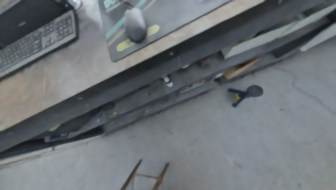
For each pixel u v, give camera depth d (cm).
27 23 34.8
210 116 107.4
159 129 115.9
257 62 102.1
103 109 77.2
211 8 22.7
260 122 96.2
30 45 33.8
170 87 72.9
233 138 97.7
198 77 70.1
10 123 28.4
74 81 27.1
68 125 68.9
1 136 31.5
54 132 65.2
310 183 78.7
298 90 96.0
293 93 96.3
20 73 34.0
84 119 76.0
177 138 109.0
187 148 104.3
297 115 91.3
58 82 28.4
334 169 77.8
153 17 26.2
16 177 143.6
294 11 29.8
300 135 87.3
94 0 35.5
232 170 91.5
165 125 115.6
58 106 28.0
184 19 23.7
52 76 29.7
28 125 31.5
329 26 62.1
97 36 29.9
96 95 30.3
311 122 87.9
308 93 93.7
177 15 24.5
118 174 113.1
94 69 26.5
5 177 148.0
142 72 28.2
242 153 93.1
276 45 64.4
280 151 87.5
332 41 100.3
